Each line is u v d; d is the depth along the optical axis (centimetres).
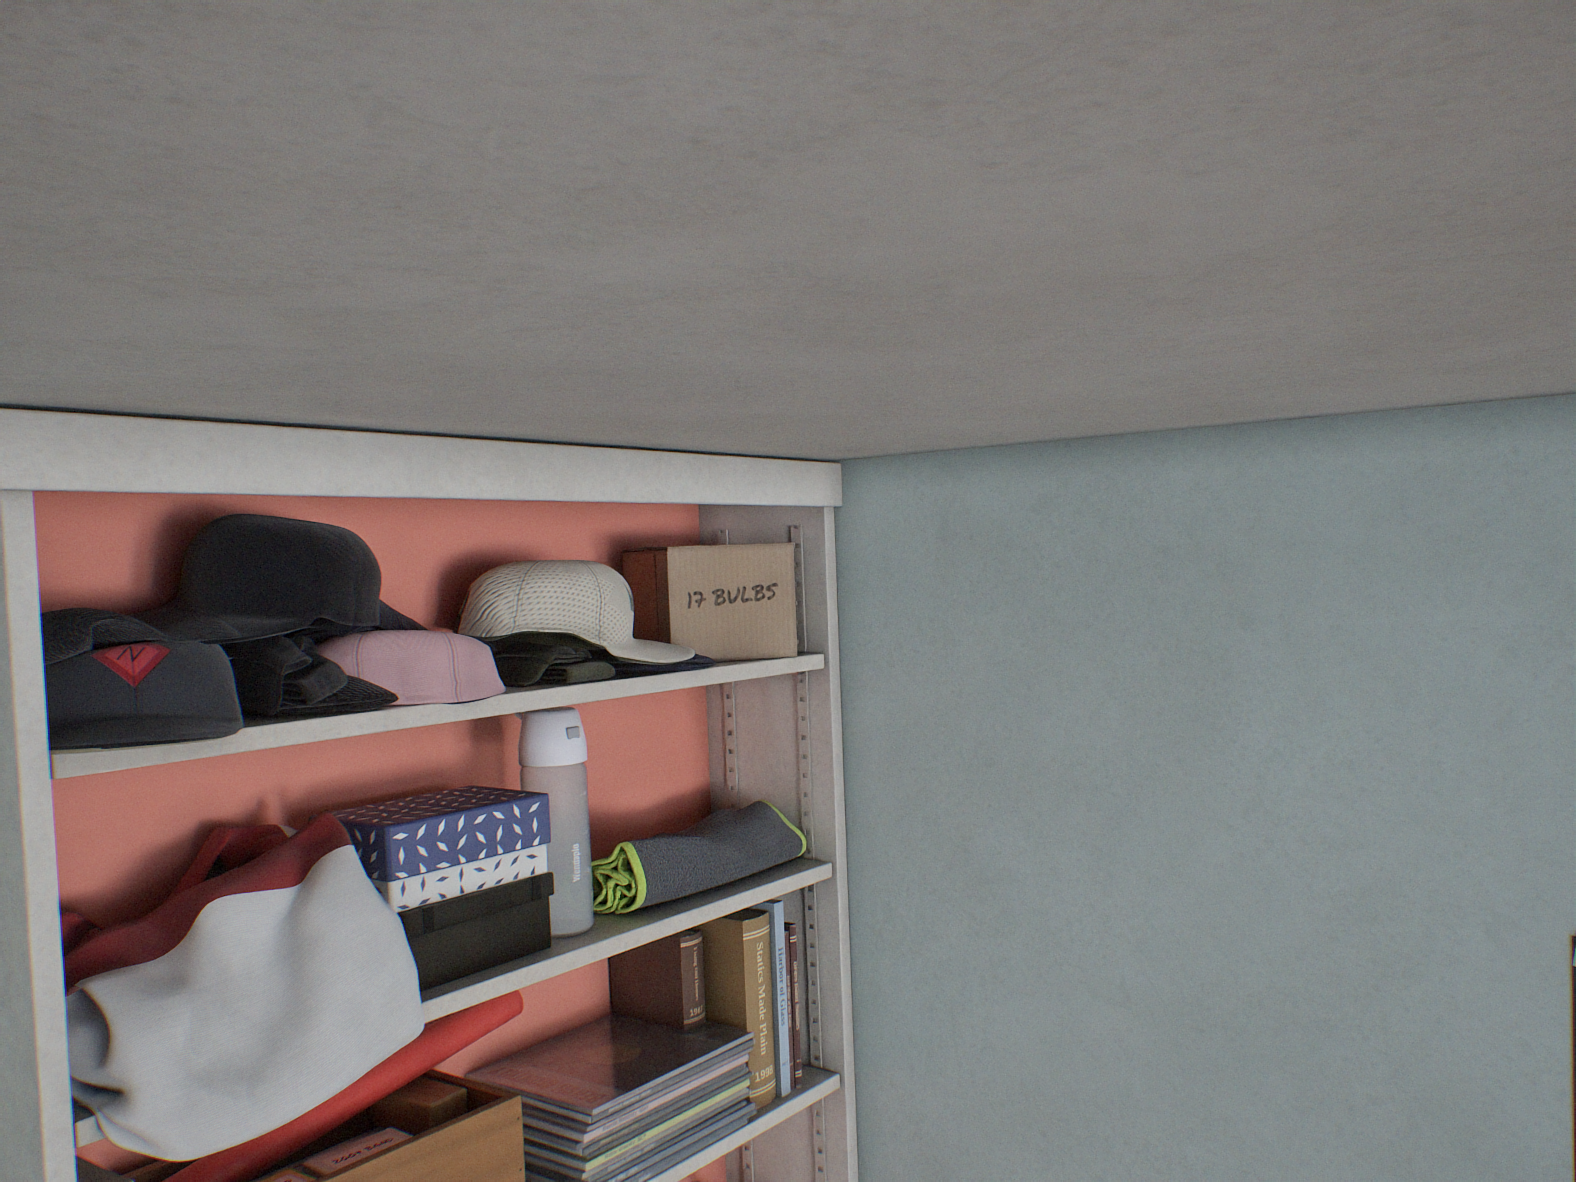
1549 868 128.5
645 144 41.8
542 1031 162.7
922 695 168.8
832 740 174.7
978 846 165.4
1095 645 154.6
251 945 113.8
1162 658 149.9
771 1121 165.2
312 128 39.2
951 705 166.4
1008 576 160.6
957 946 168.1
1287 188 49.7
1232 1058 148.1
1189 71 37.2
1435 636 133.1
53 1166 97.0
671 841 156.2
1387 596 135.5
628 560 170.4
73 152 40.5
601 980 170.7
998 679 162.3
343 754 140.6
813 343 80.8
